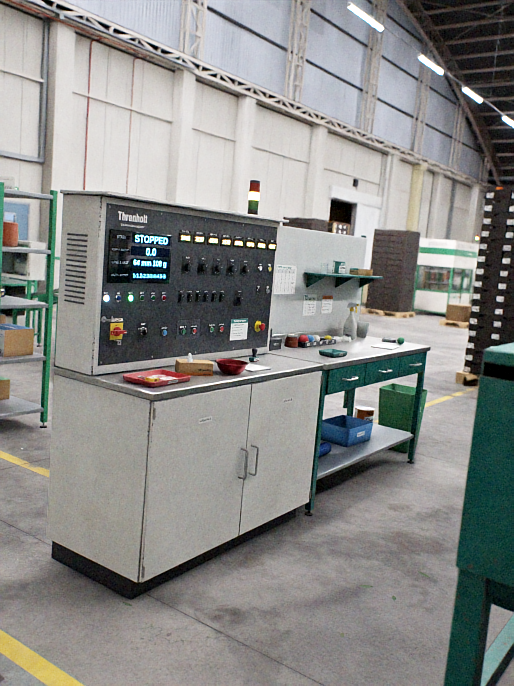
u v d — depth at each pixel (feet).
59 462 9.871
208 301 11.139
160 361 10.429
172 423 9.036
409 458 16.663
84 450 9.525
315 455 12.559
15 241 16.447
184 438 9.287
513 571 5.600
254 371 10.807
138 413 8.841
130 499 9.025
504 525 5.620
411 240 60.305
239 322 11.907
